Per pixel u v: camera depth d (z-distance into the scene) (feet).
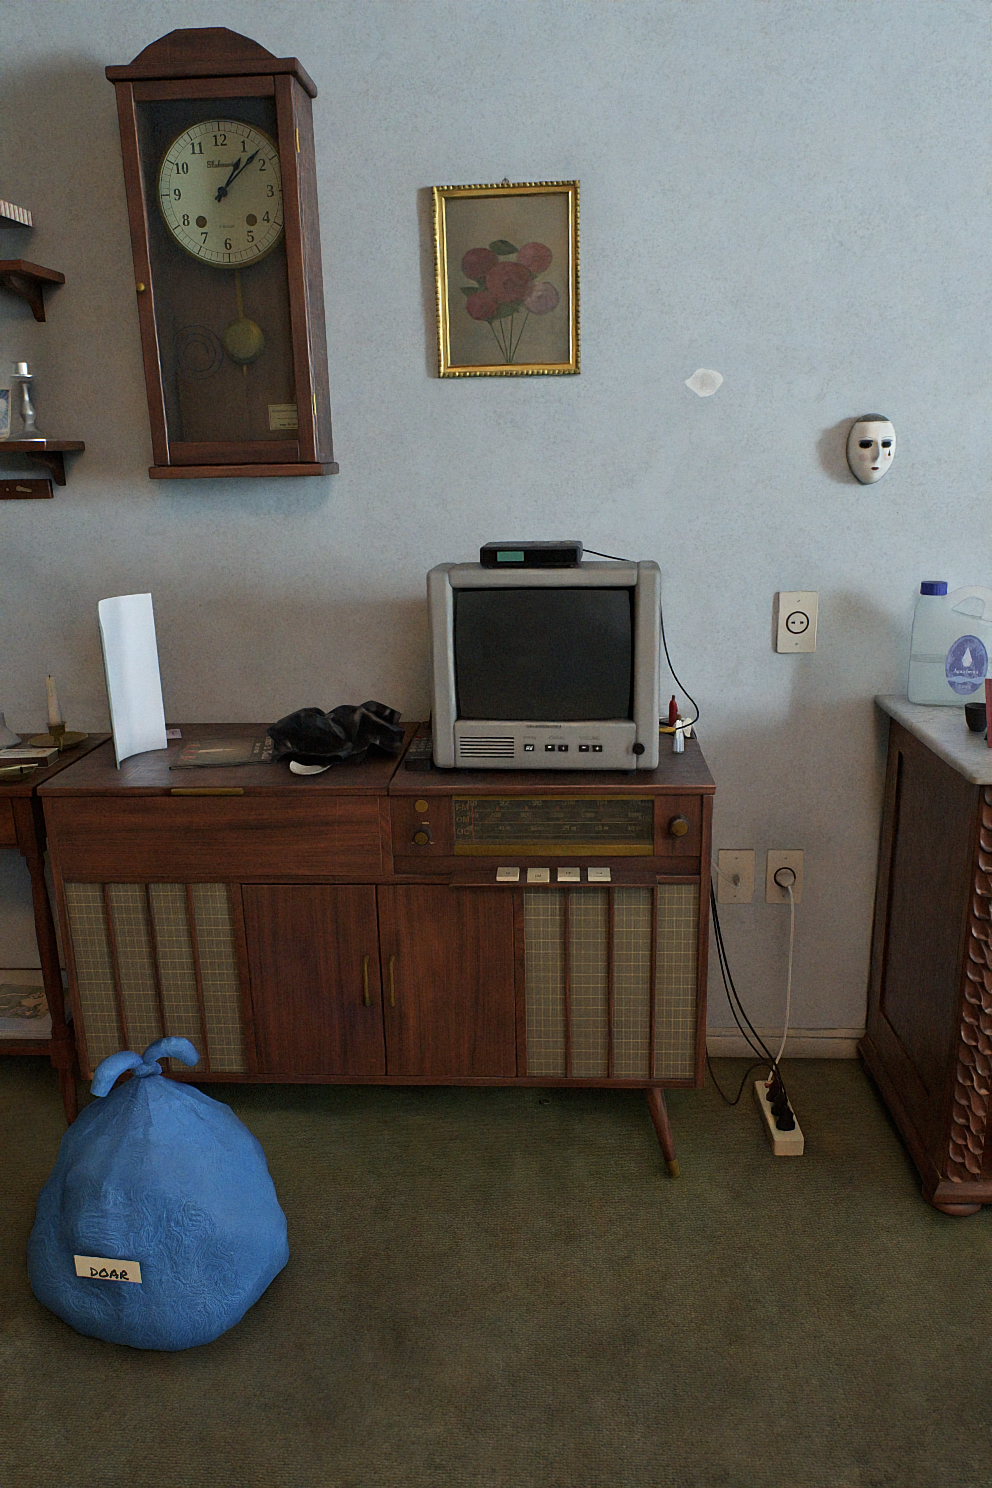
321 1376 5.148
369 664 7.162
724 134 6.214
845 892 7.391
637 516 6.809
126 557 7.067
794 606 6.874
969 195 6.224
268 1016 6.259
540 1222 6.136
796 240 6.338
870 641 6.931
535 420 6.691
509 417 6.695
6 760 6.537
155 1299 5.146
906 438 6.593
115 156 6.432
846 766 7.157
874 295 6.392
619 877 5.852
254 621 7.130
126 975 6.267
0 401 6.822
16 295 6.674
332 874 6.003
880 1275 5.691
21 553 7.100
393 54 6.204
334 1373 5.163
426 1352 5.271
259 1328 5.438
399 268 6.505
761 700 7.073
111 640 6.287
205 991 6.264
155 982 6.268
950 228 6.275
